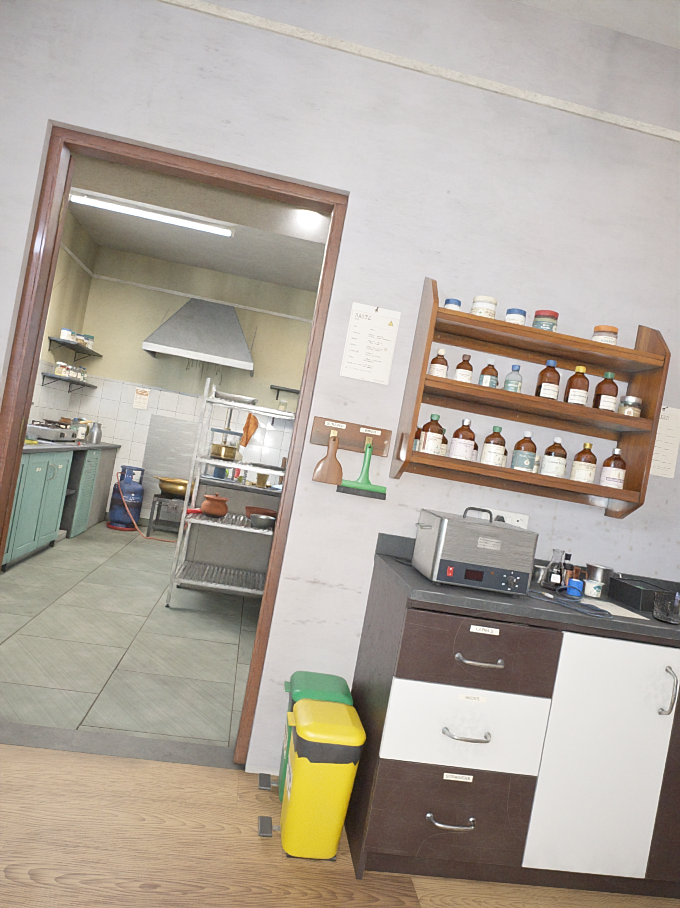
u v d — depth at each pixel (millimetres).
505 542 1794
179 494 6179
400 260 2213
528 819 1764
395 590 1862
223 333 6267
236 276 6798
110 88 2071
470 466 2060
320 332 2222
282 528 2220
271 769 2193
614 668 1789
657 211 2338
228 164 2146
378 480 2221
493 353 2249
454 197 2234
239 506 4535
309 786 1740
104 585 4186
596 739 1786
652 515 2363
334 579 2208
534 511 2301
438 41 2213
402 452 2078
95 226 5941
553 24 2268
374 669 1941
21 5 2029
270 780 2076
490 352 2247
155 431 6717
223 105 2121
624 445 2285
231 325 6351
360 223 2191
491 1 2236
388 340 2209
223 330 6290
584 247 2303
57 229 2217
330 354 2188
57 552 4874
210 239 5696
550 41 2268
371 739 1827
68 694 2517
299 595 2193
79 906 1456
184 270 6724
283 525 2220
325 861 1775
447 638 1721
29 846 1622
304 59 2153
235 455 4373
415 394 2044
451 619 1721
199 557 4506
